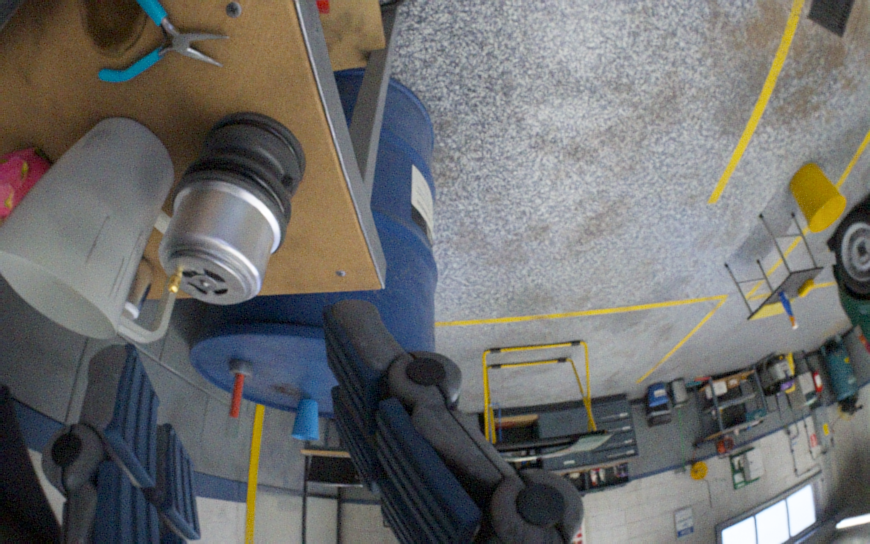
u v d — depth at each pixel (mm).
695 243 1826
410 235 811
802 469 3483
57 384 389
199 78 212
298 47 206
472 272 1994
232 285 212
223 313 606
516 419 4321
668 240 1802
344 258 393
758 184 1426
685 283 2180
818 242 1822
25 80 157
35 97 175
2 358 276
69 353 431
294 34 198
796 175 1324
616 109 1181
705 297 2368
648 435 4434
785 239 1795
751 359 4050
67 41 151
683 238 1788
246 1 174
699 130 1217
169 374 721
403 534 73
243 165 219
